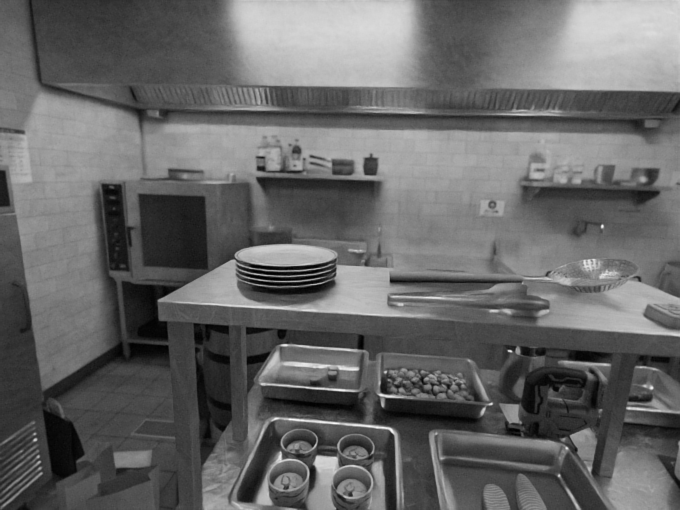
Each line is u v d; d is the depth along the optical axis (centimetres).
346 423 90.7
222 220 270.6
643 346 53.1
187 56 211.5
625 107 266.5
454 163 299.9
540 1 189.4
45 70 220.8
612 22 188.2
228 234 282.4
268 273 64.9
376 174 292.5
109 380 270.6
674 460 90.9
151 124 317.2
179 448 66.0
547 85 196.8
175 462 196.9
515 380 112.8
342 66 204.7
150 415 233.7
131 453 199.7
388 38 199.7
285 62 207.1
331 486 72.7
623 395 81.1
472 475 84.4
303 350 130.3
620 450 94.0
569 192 295.9
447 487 80.9
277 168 292.3
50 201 236.0
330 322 56.9
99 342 284.1
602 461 84.6
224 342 164.2
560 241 304.1
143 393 256.2
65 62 218.7
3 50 202.6
